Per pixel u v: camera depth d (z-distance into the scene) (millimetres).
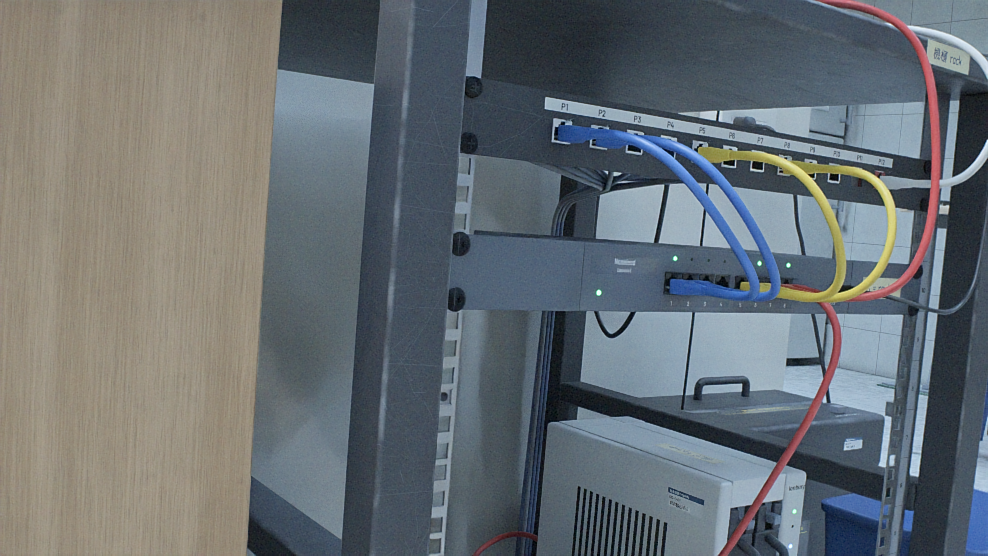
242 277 478
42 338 428
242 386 484
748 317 1567
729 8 597
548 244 599
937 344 845
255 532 629
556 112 592
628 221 1398
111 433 449
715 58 771
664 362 1468
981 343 829
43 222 423
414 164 493
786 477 808
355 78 1079
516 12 661
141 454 458
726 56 758
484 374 1280
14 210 416
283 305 1110
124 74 436
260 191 479
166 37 445
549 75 940
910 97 878
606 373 1403
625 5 612
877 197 788
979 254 759
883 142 4504
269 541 610
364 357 513
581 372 1376
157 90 446
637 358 1435
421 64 489
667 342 1468
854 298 685
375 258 506
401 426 504
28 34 412
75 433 440
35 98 416
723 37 685
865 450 1337
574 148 603
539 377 1240
